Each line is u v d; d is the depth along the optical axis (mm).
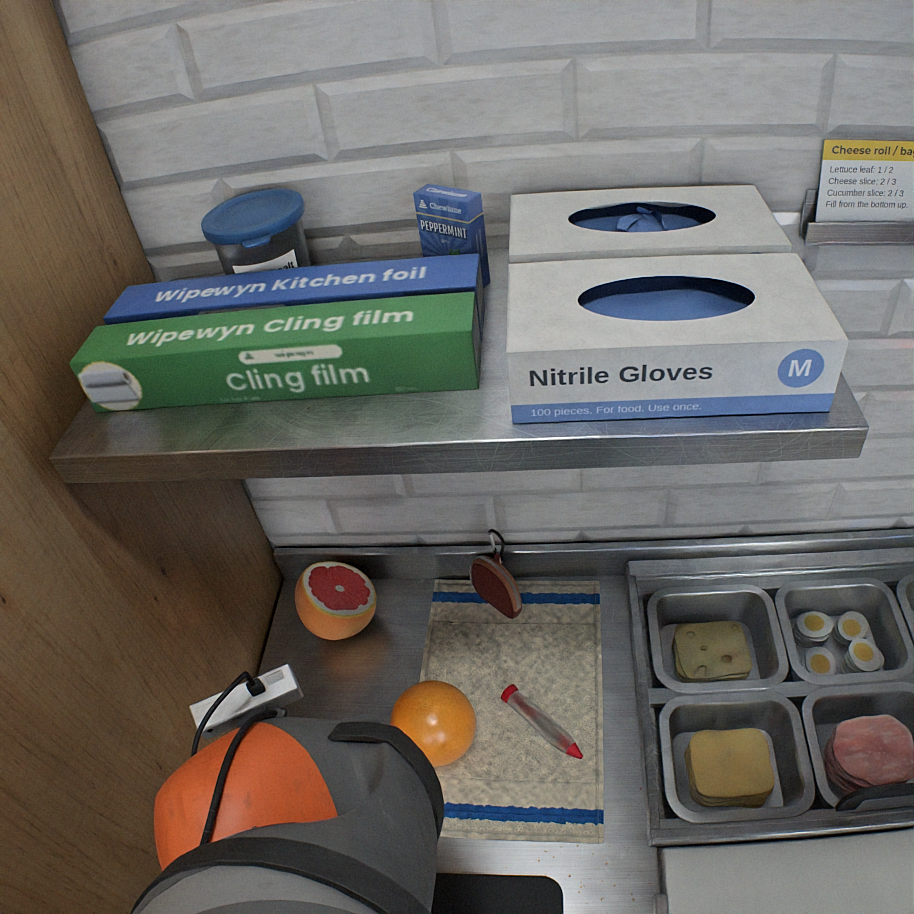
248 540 948
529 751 813
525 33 542
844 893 627
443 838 751
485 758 813
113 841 587
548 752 809
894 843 653
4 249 497
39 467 539
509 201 647
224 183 653
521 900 688
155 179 650
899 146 568
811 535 921
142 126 612
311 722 435
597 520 939
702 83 557
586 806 756
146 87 586
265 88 589
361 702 890
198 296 576
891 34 506
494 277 639
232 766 376
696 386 458
